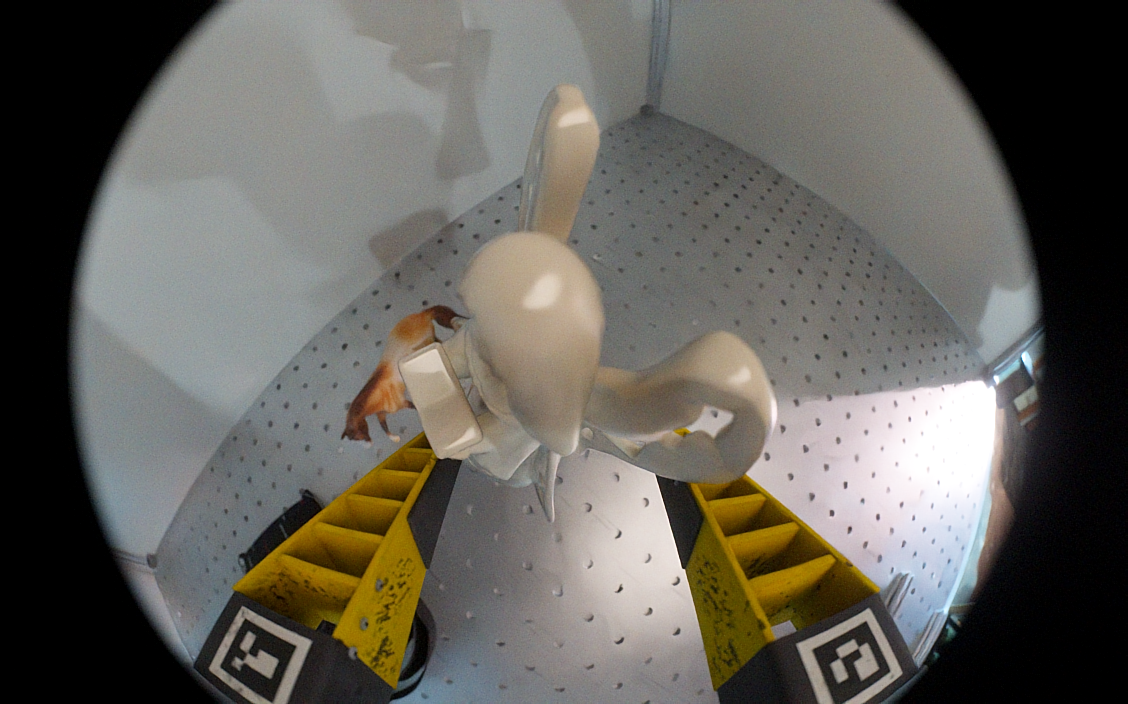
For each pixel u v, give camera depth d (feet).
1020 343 0.915
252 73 0.685
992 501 2.573
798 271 1.893
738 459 0.174
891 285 1.802
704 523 0.216
